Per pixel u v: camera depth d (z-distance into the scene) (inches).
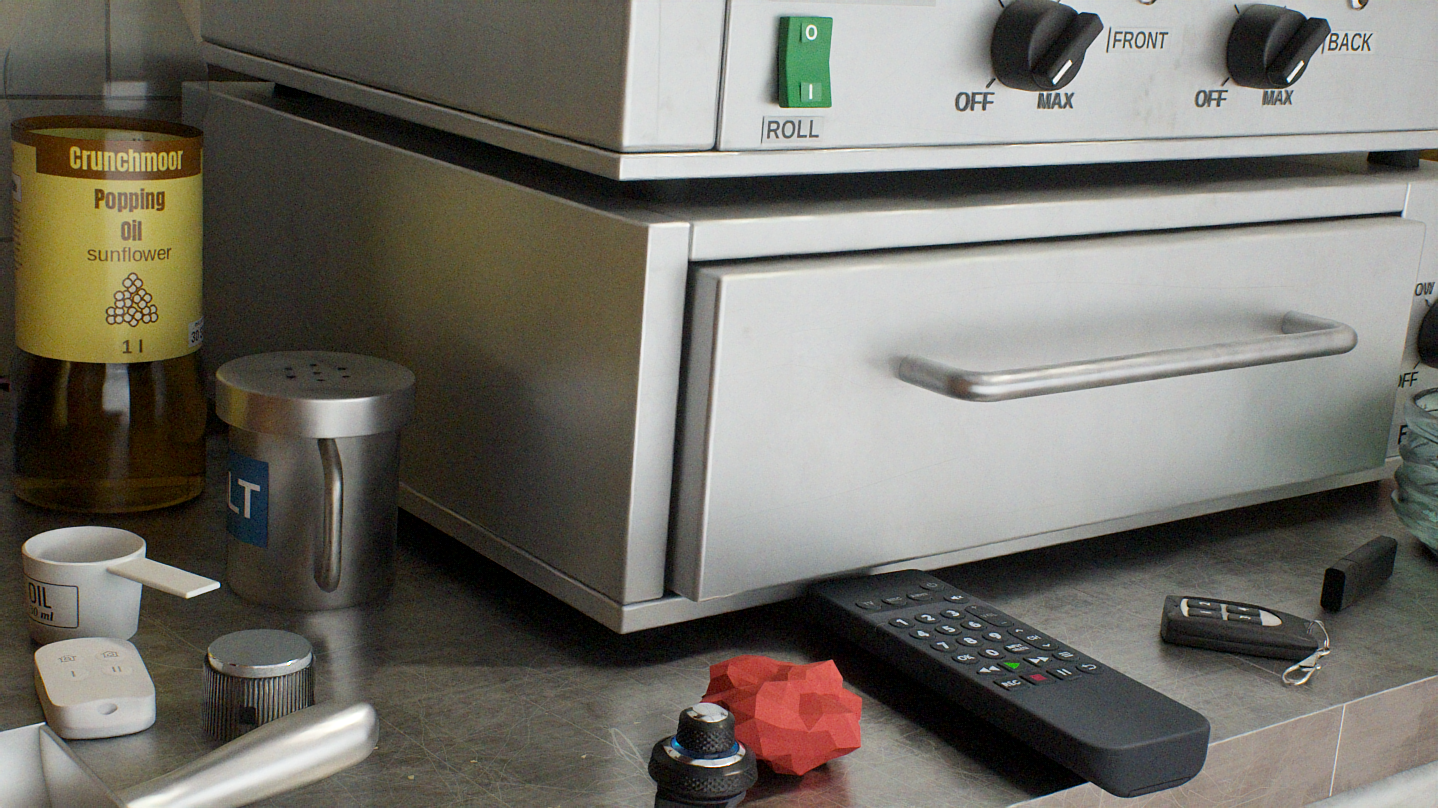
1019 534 33.10
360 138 33.74
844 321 29.37
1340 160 41.38
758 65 28.95
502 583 32.14
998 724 27.46
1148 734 26.24
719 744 23.61
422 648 29.25
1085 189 34.34
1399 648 32.58
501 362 30.87
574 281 29.03
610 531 28.95
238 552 30.45
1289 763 29.56
